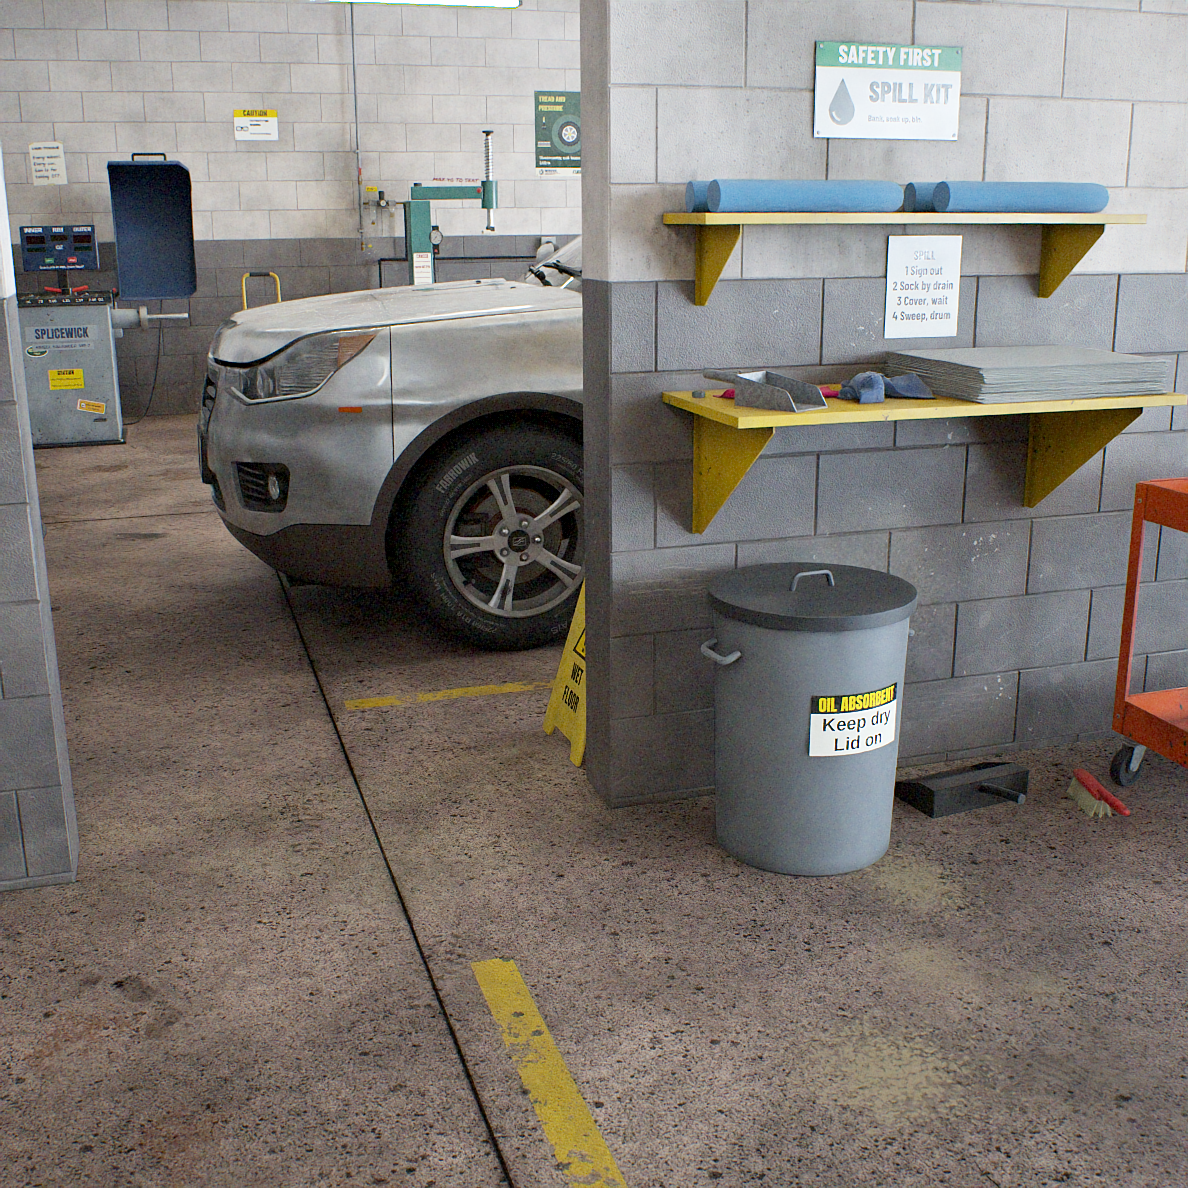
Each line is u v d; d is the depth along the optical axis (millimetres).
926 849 3008
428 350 4098
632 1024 2364
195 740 3665
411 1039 2323
